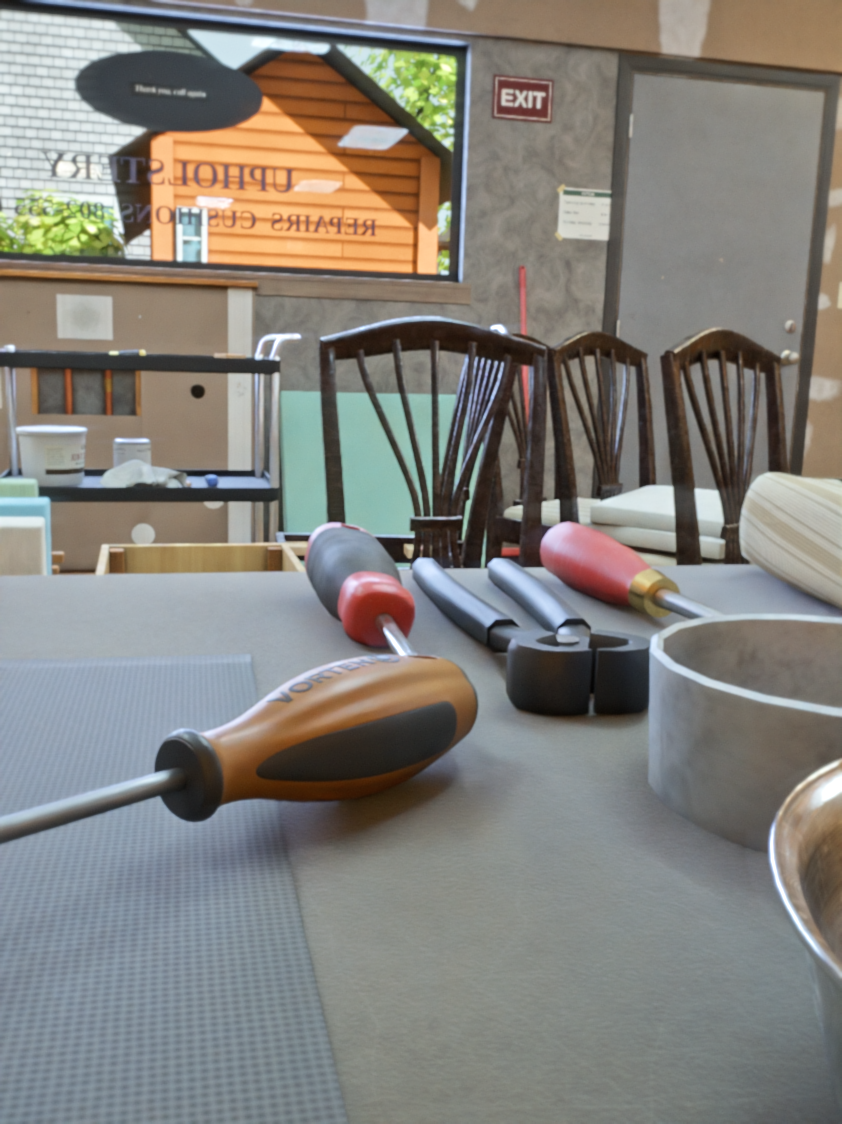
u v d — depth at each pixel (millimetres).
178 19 4253
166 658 380
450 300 4634
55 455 3102
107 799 213
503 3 4430
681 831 257
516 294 4702
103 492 2962
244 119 4382
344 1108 158
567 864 238
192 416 4380
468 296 4649
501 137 4560
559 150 4628
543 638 349
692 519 1991
